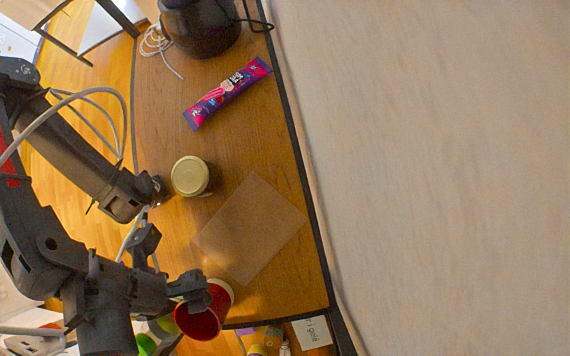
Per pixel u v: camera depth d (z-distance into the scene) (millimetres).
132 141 413
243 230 402
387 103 91
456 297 62
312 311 396
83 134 1289
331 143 226
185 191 333
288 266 399
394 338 135
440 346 71
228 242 401
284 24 310
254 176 406
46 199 1259
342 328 310
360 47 98
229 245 400
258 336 678
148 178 335
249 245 400
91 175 231
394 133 93
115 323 128
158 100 417
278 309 394
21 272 78
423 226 84
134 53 426
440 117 59
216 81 419
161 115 415
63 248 120
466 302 56
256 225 402
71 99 129
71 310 107
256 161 410
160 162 410
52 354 491
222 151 411
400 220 106
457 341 59
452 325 63
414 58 61
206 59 422
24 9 415
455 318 62
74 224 1249
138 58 424
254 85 418
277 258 400
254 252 400
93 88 149
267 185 406
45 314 949
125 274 184
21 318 745
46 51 1358
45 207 123
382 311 160
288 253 401
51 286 99
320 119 249
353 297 290
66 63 1335
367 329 229
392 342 140
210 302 295
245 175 408
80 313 107
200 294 240
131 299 171
